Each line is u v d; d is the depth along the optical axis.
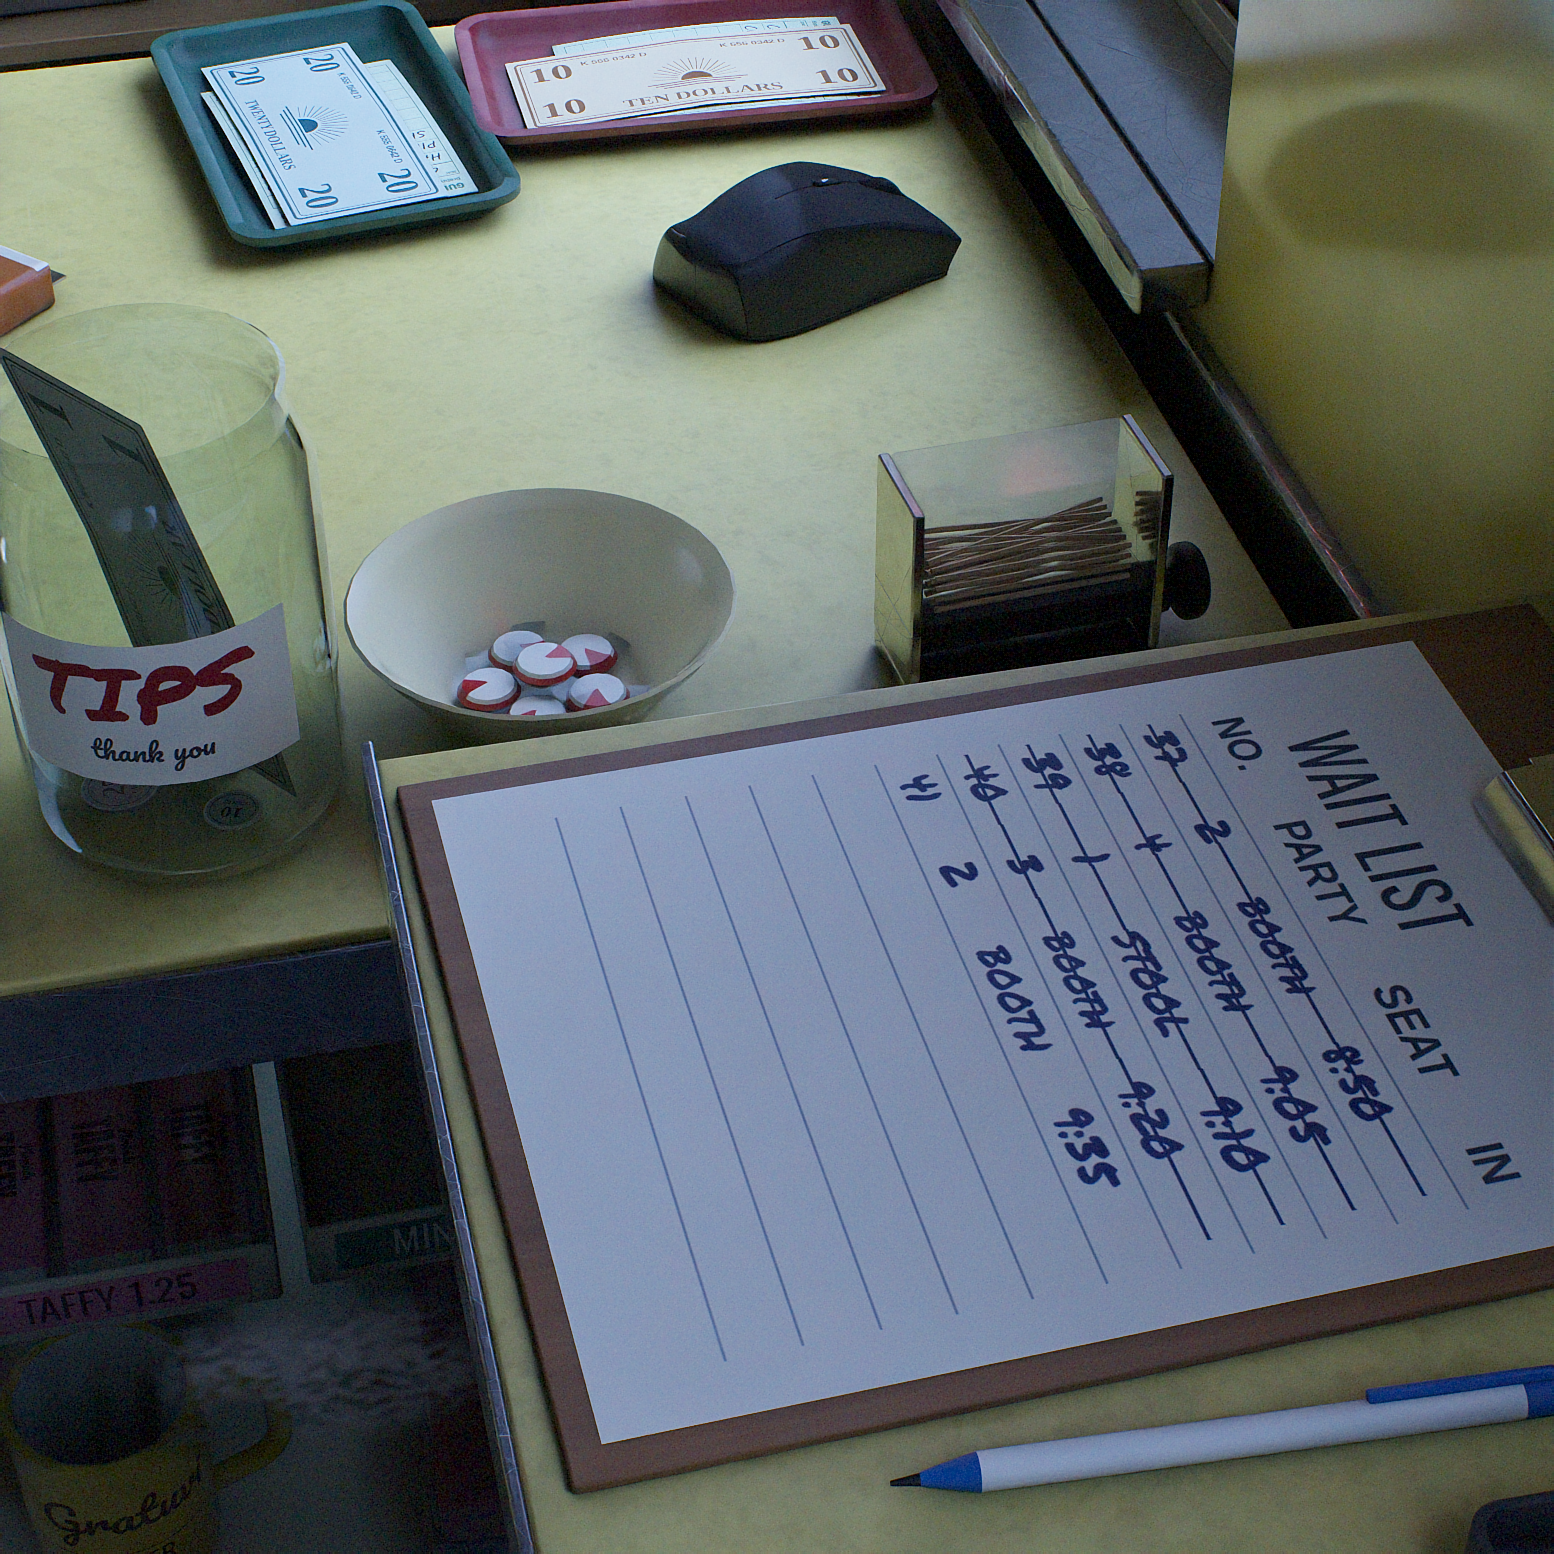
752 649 0.993
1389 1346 0.636
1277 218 1.018
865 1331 0.635
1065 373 1.126
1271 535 1.046
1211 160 1.147
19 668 0.861
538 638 0.979
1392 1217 0.660
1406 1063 0.697
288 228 1.185
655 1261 0.651
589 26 1.341
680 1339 0.634
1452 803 0.770
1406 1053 0.699
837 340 1.145
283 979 0.888
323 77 1.304
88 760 0.867
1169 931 0.732
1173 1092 0.690
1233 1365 0.632
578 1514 0.603
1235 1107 0.686
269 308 1.165
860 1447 0.616
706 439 1.092
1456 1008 0.711
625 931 0.733
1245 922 0.735
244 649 0.851
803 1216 0.661
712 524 1.049
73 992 0.873
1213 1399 0.625
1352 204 0.952
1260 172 1.027
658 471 1.075
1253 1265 0.649
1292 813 0.767
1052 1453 0.605
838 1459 0.614
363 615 0.944
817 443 1.089
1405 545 0.950
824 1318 0.638
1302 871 0.749
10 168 1.255
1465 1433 0.618
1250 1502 0.605
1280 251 1.020
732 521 1.051
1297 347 1.017
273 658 0.861
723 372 1.127
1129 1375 0.628
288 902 0.897
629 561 0.985
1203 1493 0.607
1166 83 1.198
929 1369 0.627
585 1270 0.649
